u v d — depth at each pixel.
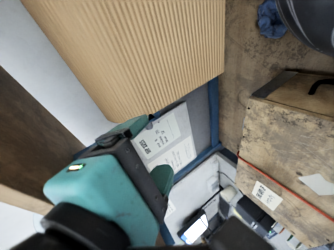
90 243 0.068
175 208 0.985
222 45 0.247
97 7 0.138
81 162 0.102
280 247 0.874
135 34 0.165
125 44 0.164
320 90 0.273
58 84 0.329
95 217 0.077
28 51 0.279
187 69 0.230
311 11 0.137
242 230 0.070
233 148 0.786
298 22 0.157
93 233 0.071
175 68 0.217
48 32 0.154
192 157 0.792
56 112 0.353
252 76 0.464
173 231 1.199
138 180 0.113
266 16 0.326
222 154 0.918
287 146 0.303
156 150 0.595
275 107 0.278
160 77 0.210
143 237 0.103
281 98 0.287
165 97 0.233
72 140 0.327
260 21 0.337
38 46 0.283
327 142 0.235
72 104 0.364
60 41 0.156
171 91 0.234
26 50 0.277
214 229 2.365
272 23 0.338
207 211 1.508
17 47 0.269
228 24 0.438
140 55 0.179
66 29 0.144
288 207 0.407
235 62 0.488
